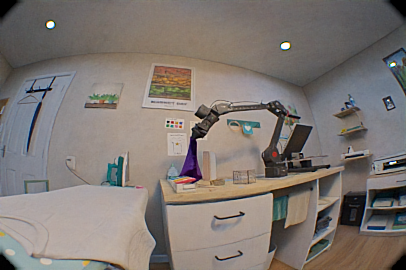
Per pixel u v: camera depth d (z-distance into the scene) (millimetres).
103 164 911
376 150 874
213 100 1352
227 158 1213
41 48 685
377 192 722
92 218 192
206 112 708
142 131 1076
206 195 439
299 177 627
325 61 1269
